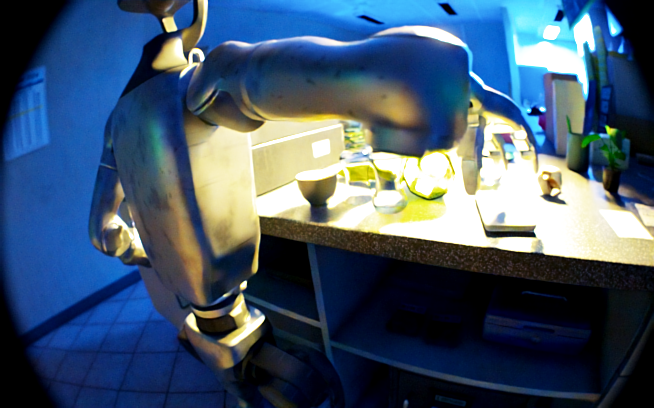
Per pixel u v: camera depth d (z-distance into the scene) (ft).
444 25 22.599
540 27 17.424
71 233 5.257
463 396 1.752
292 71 0.564
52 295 4.718
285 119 0.691
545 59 21.532
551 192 1.568
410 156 0.531
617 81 2.301
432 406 1.935
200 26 1.068
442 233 1.320
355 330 2.162
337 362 2.232
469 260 1.210
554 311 1.534
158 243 1.152
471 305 2.200
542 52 21.419
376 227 1.473
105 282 6.098
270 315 3.103
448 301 2.308
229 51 0.745
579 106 2.313
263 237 3.313
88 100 5.198
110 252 1.338
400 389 2.089
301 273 2.552
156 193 0.991
